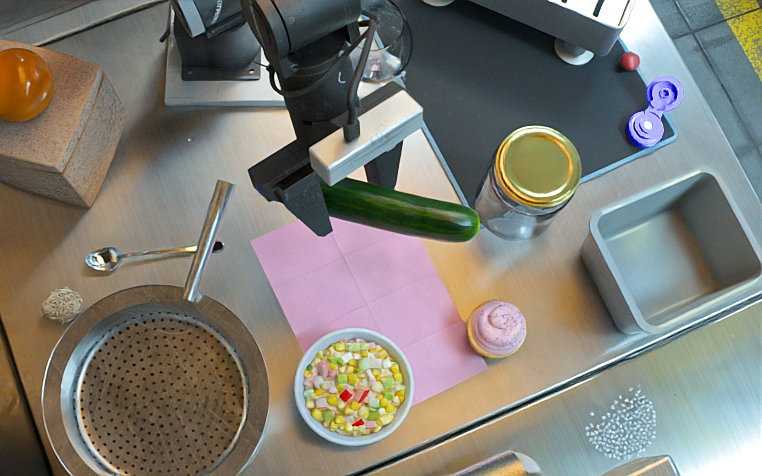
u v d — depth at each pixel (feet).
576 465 3.104
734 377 3.214
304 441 3.081
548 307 3.249
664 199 3.191
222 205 2.728
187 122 3.368
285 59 2.155
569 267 3.293
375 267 3.256
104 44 3.437
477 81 3.459
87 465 2.598
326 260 3.253
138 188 3.290
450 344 3.195
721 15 6.614
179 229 3.257
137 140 3.339
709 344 3.242
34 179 3.012
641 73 3.507
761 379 3.217
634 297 3.262
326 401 2.977
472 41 3.504
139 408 2.758
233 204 3.292
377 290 3.234
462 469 3.082
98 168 3.179
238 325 2.729
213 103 3.363
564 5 3.153
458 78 3.458
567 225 3.336
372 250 3.272
